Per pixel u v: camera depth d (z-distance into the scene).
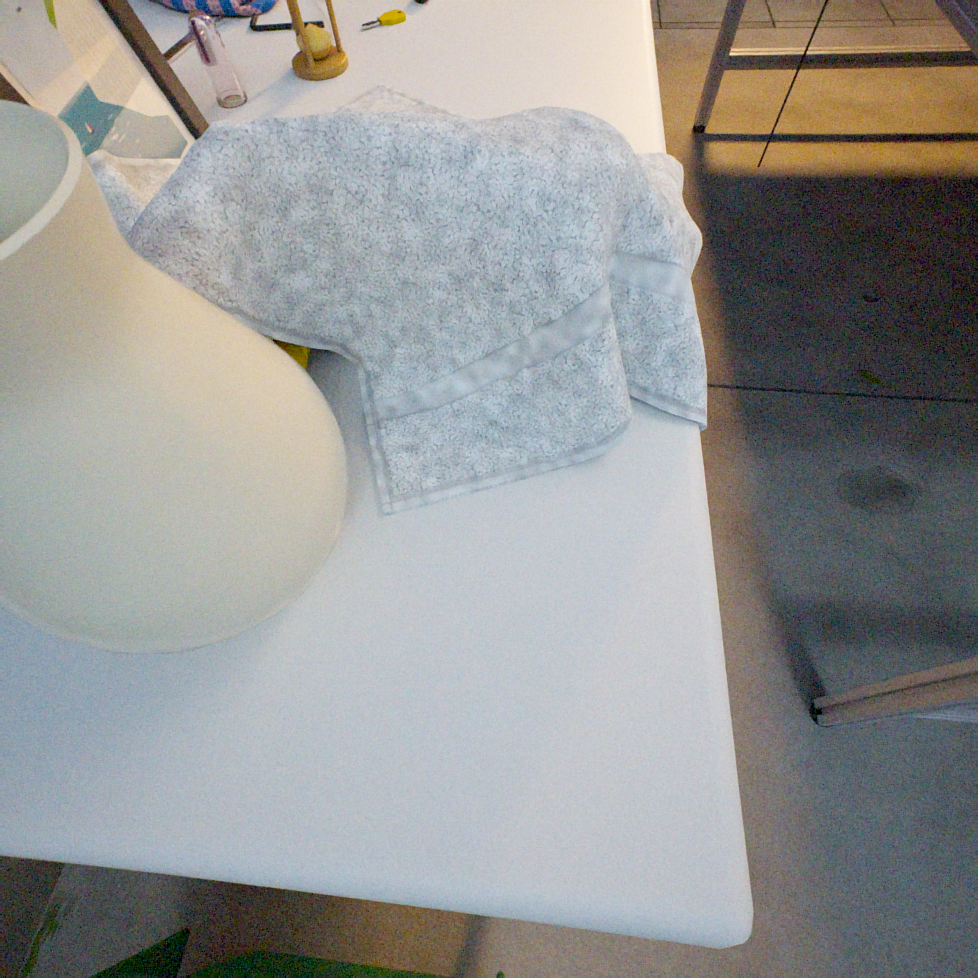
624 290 0.279
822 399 1.225
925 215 1.539
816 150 1.719
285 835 0.214
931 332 1.316
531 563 0.268
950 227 1.509
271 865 0.211
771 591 1.007
